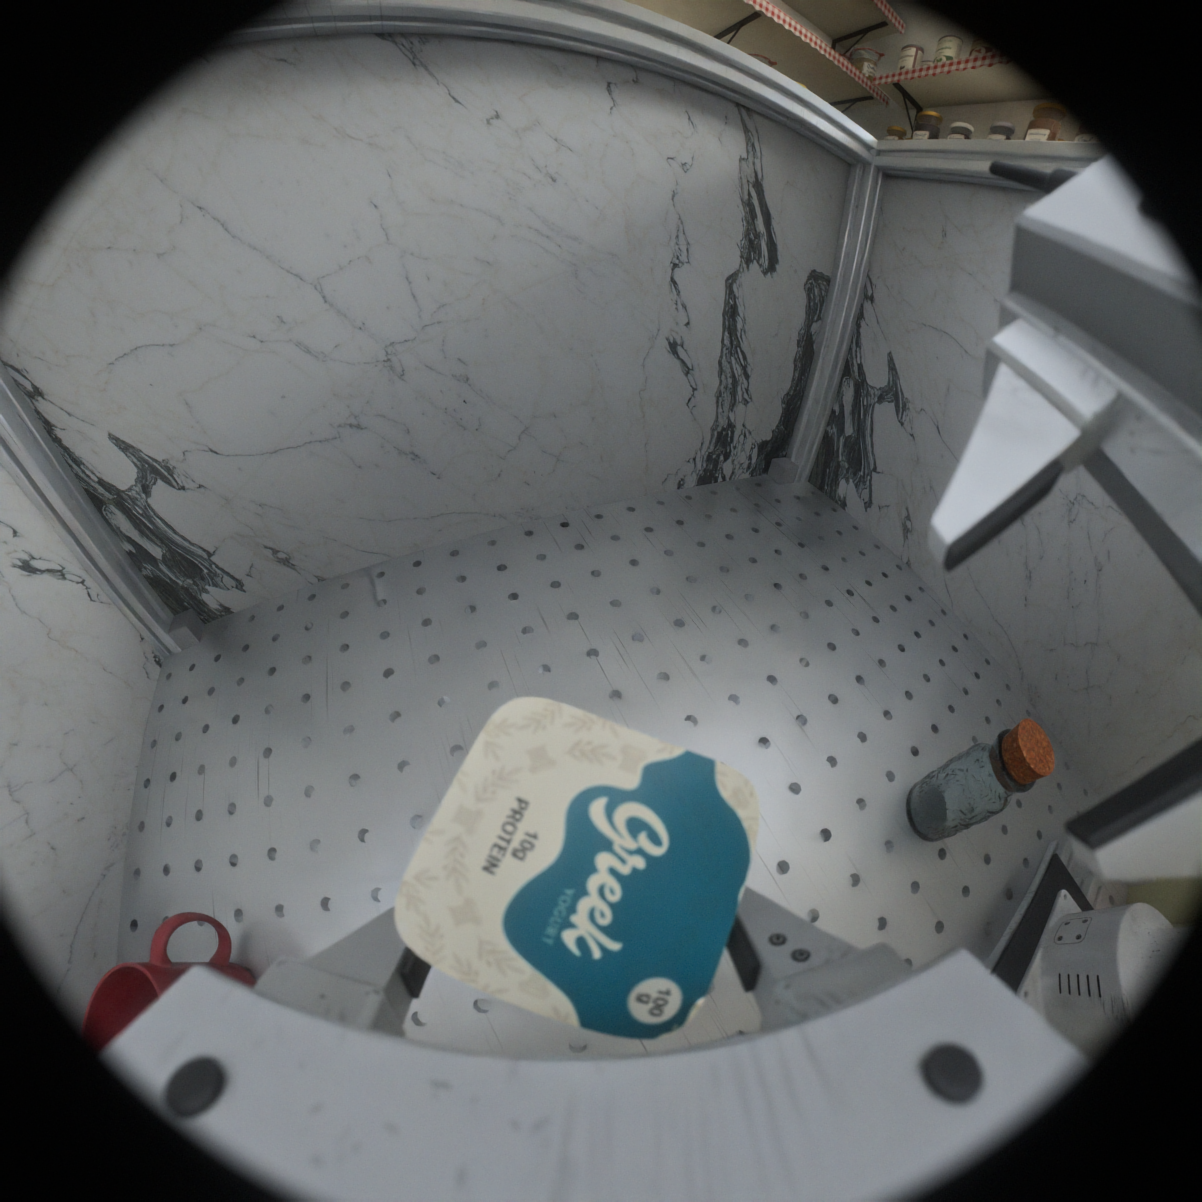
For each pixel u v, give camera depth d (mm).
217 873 195
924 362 377
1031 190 134
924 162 195
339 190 175
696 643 409
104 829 157
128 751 225
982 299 256
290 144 125
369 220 209
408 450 396
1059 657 294
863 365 473
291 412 299
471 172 212
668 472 582
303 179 152
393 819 269
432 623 412
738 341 459
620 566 484
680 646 406
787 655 401
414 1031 153
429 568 470
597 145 224
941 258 273
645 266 345
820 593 469
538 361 389
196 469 271
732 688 372
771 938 55
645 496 594
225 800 243
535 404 425
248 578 386
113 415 178
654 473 572
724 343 455
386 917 61
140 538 265
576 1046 165
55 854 100
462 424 405
